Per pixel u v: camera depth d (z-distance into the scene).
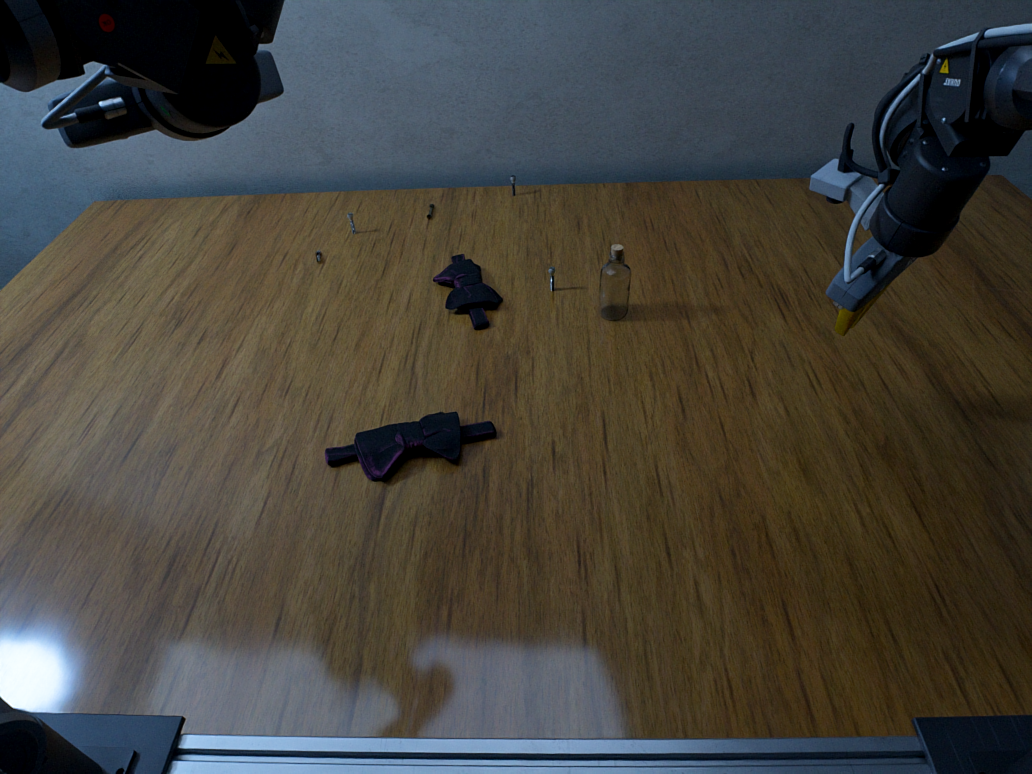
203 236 1.105
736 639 0.546
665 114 1.141
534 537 0.631
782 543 0.613
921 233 0.533
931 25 1.037
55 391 0.821
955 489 0.650
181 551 0.634
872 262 0.552
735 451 0.701
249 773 0.456
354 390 0.798
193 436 0.751
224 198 1.210
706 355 0.820
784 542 0.614
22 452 0.743
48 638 0.570
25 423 0.779
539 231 1.068
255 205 1.183
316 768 0.457
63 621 0.582
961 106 0.444
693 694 0.514
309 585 0.601
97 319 0.935
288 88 1.122
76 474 0.714
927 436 0.704
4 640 0.570
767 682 0.519
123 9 0.301
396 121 1.157
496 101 1.132
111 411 0.788
